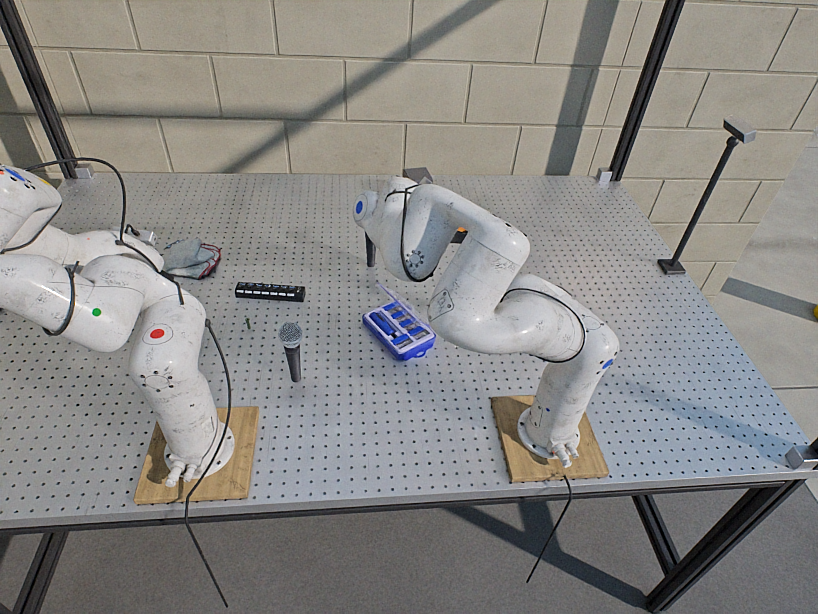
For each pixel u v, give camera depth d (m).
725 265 2.435
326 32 1.636
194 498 0.968
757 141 2.017
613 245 1.644
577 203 1.811
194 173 1.803
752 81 1.856
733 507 1.313
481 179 1.889
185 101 1.740
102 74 1.663
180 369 0.815
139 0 1.537
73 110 1.729
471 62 1.735
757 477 1.100
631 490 1.114
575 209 1.782
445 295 0.710
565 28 1.687
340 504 1.010
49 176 1.874
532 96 1.826
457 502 1.072
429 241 0.752
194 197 1.697
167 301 0.872
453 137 1.903
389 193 0.918
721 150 2.030
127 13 1.558
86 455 1.029
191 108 1.756
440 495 1.021
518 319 0.721
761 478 1.104
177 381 0.823
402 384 1.201
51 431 1.062
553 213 1.756
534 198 1.817
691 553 1.482
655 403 1.205
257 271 1.454
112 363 1.195
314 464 1.044
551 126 1.908
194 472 0.987
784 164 2.096
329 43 1.658
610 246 1.639
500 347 0.711
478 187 1.848
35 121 1.742
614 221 1.743
